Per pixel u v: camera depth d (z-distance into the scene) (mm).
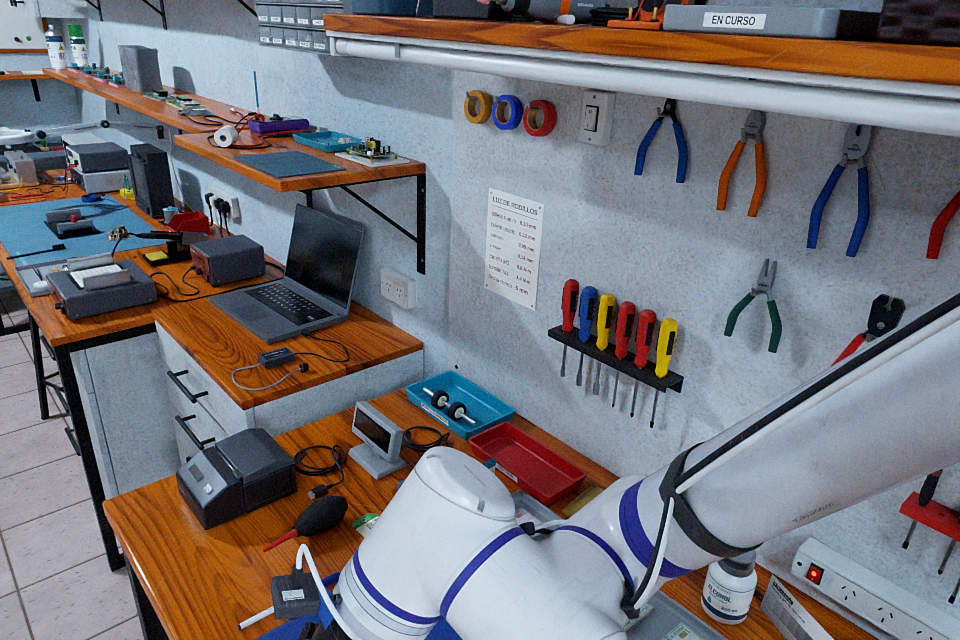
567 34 721
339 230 1748
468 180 1336
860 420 408
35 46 3561
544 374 1309
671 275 1028
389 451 1171
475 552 544
